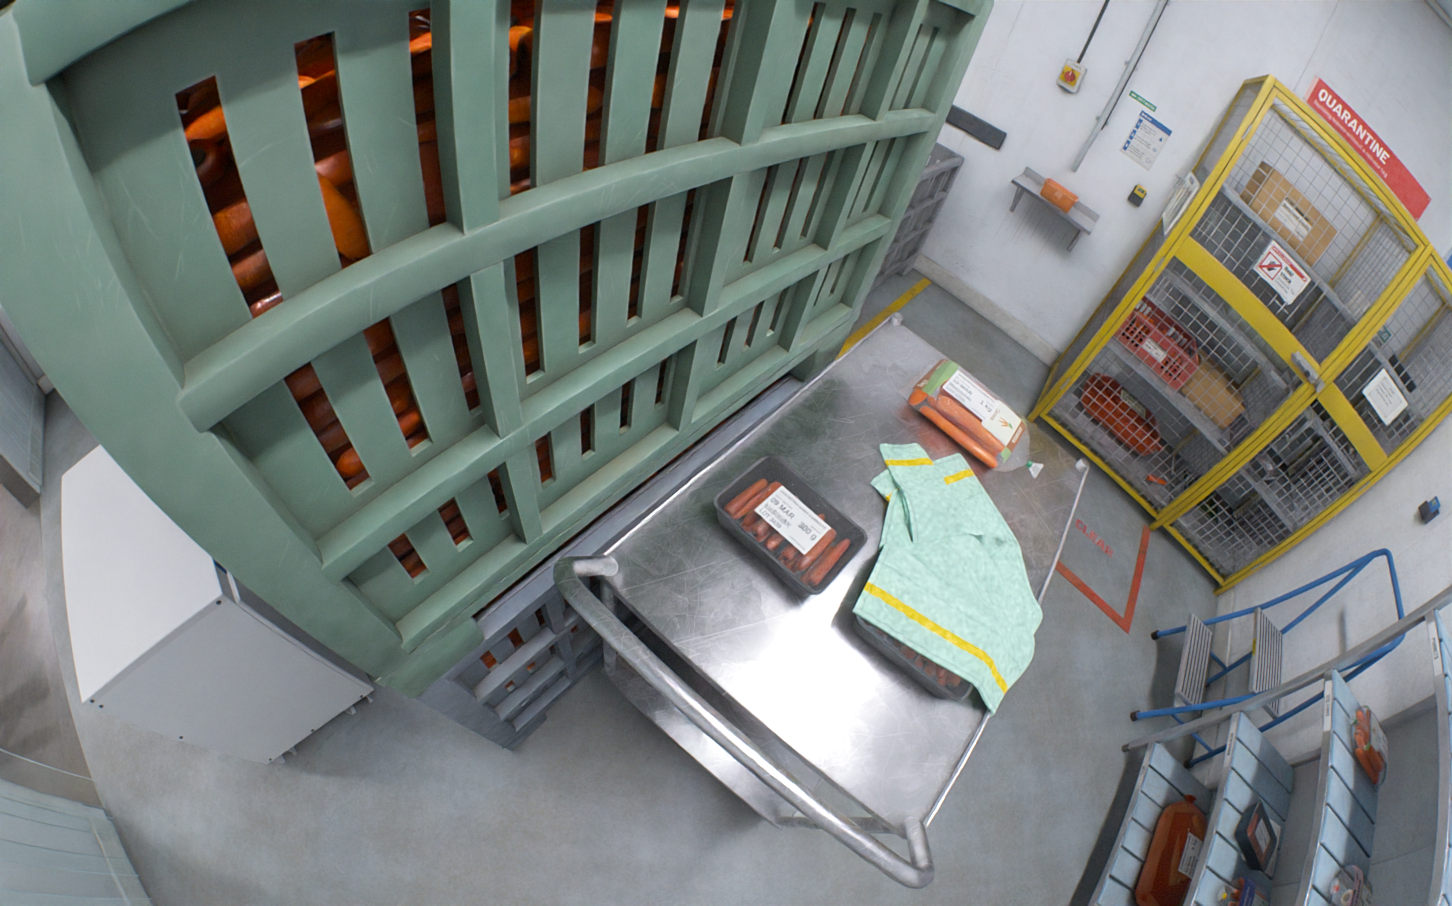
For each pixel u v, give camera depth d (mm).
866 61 483
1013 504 906
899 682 676
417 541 451
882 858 417
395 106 201
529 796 1132
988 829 1260
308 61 225
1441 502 733
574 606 523
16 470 842
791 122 474
